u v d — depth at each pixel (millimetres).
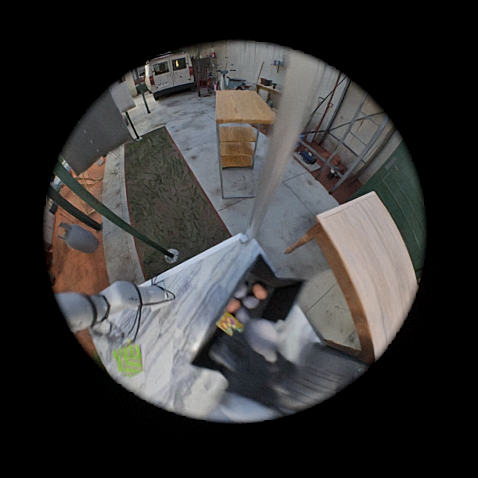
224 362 148
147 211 1614
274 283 489
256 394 91
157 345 508
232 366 142
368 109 1132
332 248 741
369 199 852
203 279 660
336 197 1831
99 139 523
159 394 374
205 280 658
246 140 1529
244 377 120
